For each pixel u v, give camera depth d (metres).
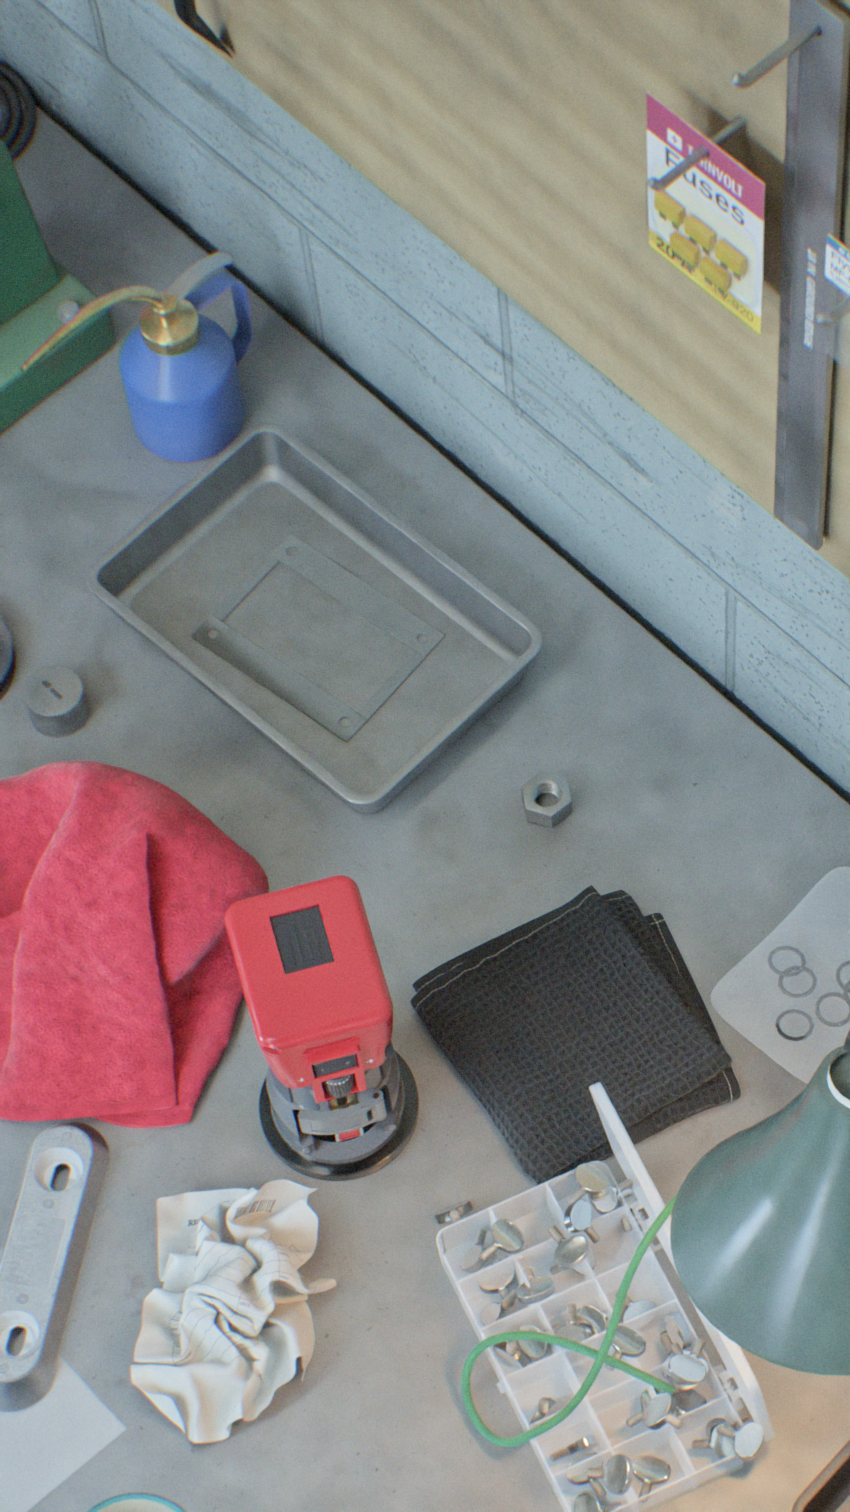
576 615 2.469
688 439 2.196
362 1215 2.276
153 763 2.421
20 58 2.654
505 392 2.401
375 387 2.564
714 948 2.356
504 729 2.430
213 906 2.288
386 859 2.387
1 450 2.533
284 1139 2.285
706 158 1.890
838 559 2.152
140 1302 2.251
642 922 2.351
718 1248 1.836
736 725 2.430
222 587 2.477
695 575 2.368
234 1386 2.218
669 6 1.872
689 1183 1.885
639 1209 2.276
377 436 2.535
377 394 2.570
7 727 2.434
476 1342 2.238
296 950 2.142
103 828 2.267
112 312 2.584
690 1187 1.880
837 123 1.803
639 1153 2.293
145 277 2.597
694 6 1.854
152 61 2.475
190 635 2.460
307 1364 2.227
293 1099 2.227
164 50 2.447
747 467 2.161
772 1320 1.824
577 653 2.456
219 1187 2.285
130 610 2.427
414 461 2.526
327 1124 2.204
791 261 1.930
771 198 1.926
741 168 1.870
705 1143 2.295
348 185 2.368
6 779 2.314
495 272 2.244
